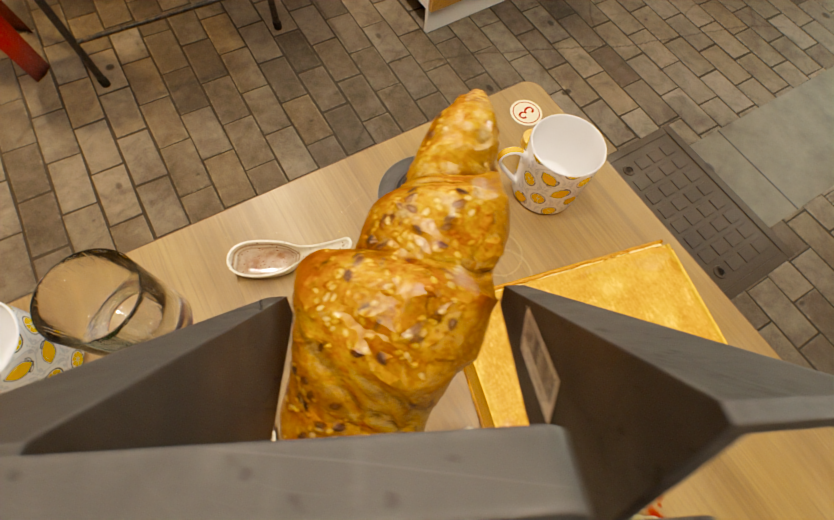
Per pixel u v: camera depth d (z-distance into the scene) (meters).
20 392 0.057
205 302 0.441
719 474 0.408
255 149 1.409
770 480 0.409
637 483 0.061
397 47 1.635
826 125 1.620
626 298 0.417
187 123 1.432
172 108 1.453
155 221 1.285
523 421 0.366
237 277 0.454
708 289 0.484
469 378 0.422
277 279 0.456
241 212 0.484
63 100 1.440
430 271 0.122
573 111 1.567
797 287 1.339
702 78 1.678
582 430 0.080
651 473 0.057
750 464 0.413
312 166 1.400
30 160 1.339
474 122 0.135
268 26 1.636
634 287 0.423
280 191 0.498
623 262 0.433
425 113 1.519
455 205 0.125
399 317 0.118
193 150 1.392
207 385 0.079
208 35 1.599
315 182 0.506
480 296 0.125
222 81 1.514
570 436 0.086
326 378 0.122
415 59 1.621
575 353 0.082
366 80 1.563
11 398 0.055
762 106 1.638
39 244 1.233
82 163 1.347
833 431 0.431
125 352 0.075
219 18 1.633
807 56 1.770
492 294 0.136
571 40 1.714
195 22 1.618
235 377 0.092
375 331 0.117
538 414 0.107
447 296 0.120
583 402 0.079
